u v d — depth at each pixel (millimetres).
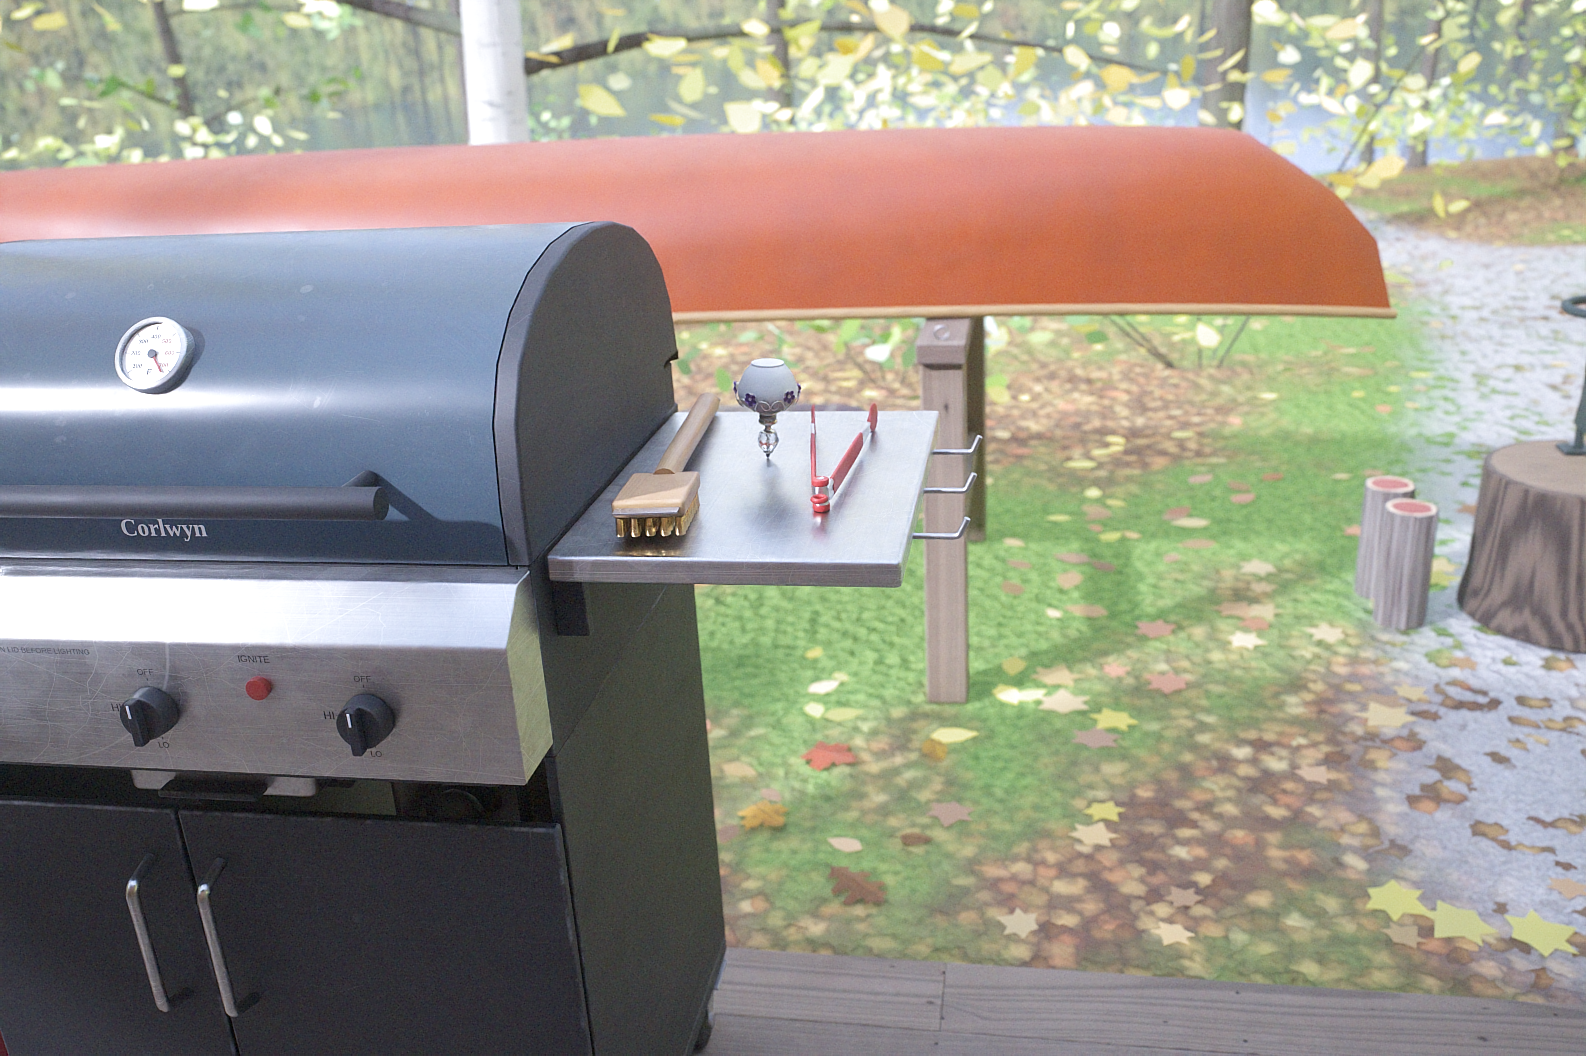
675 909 1606
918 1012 1884
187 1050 1396
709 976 1777
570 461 1220
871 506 1223
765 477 1316
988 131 2703
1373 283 2718
